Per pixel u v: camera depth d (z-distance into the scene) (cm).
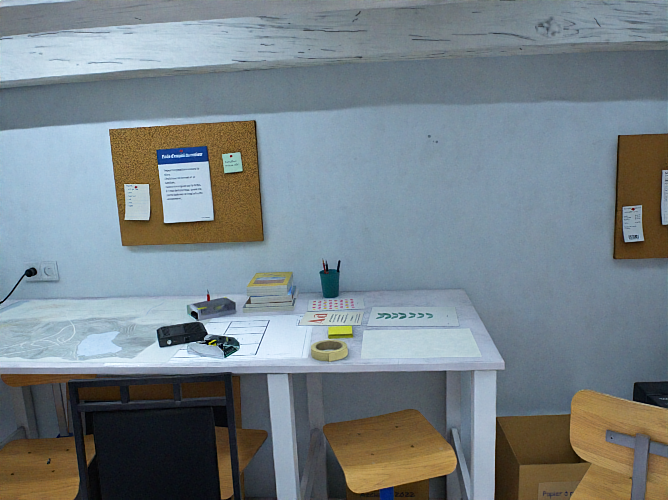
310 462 208.4
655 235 213.2
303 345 168.8
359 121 216.4
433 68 210.5
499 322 226.7
